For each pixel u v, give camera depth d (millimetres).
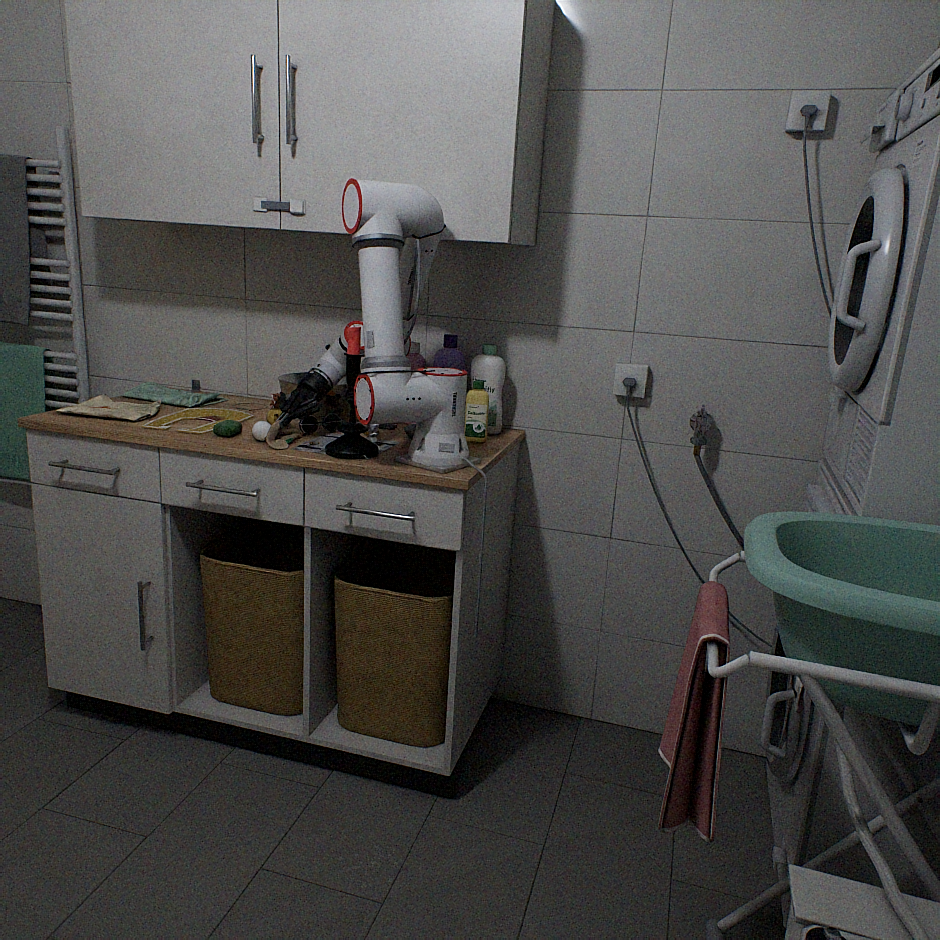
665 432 2263
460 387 1876
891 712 1196
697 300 2156
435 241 1909
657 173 2110
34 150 2622
